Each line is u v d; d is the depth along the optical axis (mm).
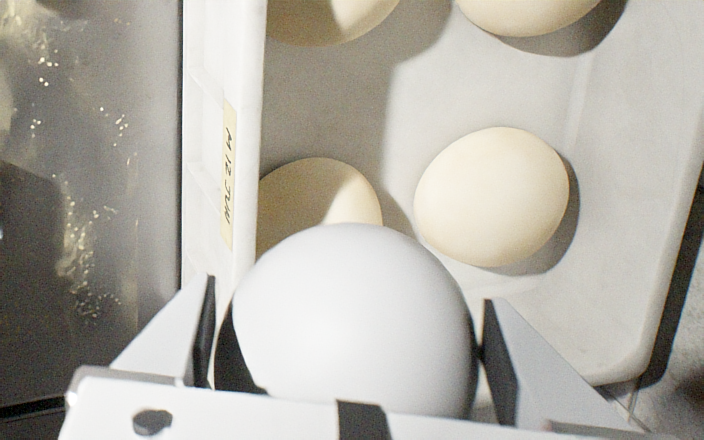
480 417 760
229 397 163
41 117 556
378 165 619
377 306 206
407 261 214
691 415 649
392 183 628
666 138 565
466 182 599
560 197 607
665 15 554
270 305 218
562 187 609
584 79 623
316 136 597
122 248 610
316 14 506
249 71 460
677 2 545
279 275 221
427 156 625
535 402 180
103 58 550
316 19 509
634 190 595
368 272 211
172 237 616
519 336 203
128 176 588
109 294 623
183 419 159
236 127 475
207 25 533
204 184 552
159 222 608
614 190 612
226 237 513
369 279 210
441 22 583
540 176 599
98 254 608
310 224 569
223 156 500
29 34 532
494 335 206
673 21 549
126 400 164
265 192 584
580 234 649
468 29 590
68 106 557
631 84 586
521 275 691
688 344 643
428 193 615
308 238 227
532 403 180
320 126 595
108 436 156
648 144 579
